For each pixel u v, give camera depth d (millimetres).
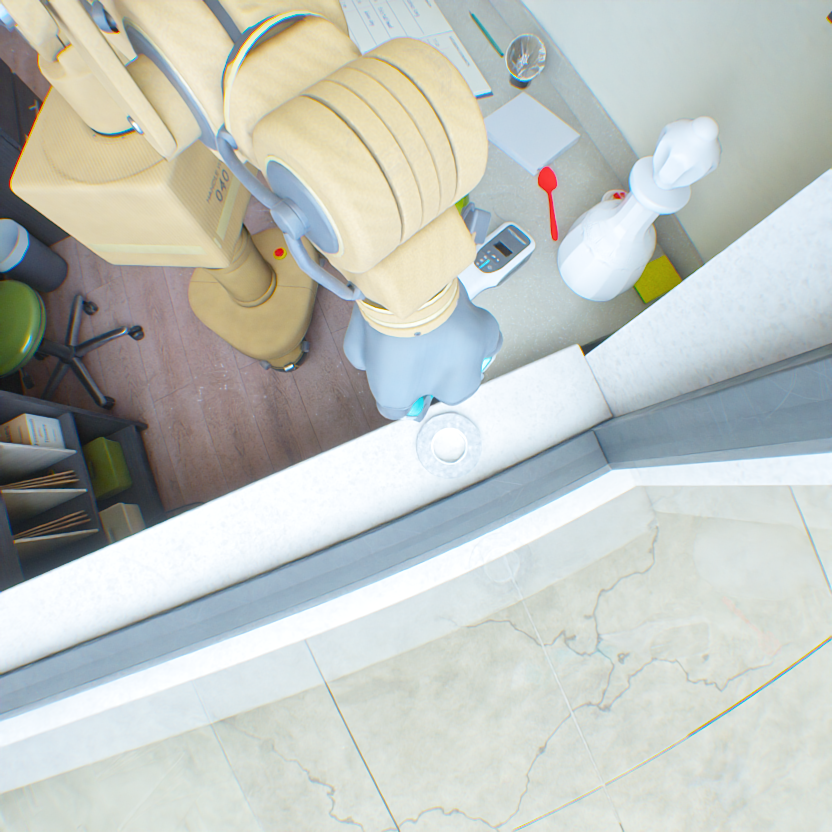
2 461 890
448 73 124
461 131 132
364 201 126
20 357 1088
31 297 1112
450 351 246
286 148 117
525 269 653
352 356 279
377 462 527
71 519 970
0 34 1828
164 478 1466
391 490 522
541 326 638
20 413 963
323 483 522
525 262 633
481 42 737
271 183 145
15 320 1083
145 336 1551
